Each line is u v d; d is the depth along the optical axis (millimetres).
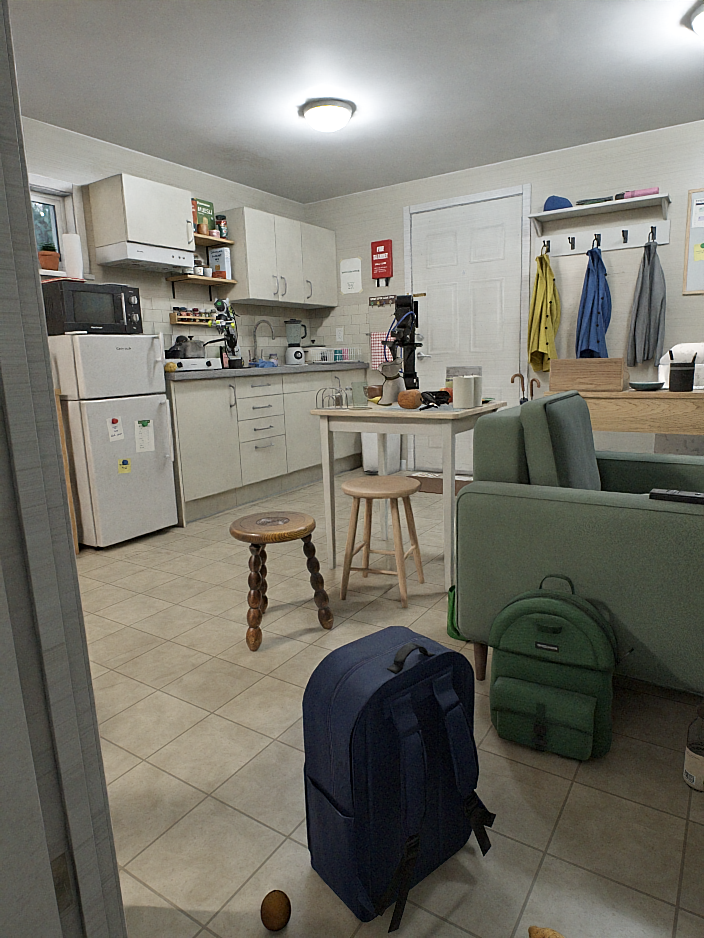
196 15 2242
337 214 4910
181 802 1291
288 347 4877
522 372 4285
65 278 2859
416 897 1042
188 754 1451
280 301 4460
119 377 3012
